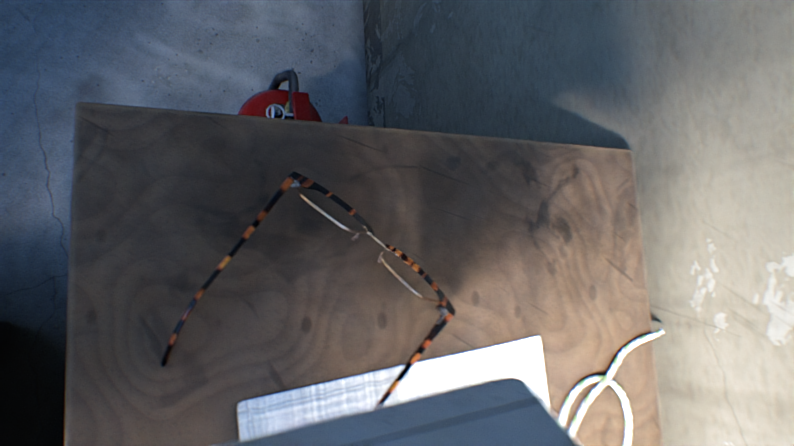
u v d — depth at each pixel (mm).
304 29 1203
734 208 423
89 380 279
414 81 998
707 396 443
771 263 395
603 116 555
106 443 278
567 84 607
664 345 483
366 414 104
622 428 431
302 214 342
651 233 498
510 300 401
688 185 462
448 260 383
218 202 320
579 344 424
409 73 1020
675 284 473
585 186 451
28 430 881
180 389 297
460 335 379
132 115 306
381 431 94
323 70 1209
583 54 583
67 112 975
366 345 347
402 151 380
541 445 75
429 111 939
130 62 1034
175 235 307
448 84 873
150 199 304
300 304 333
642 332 456
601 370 430
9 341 815
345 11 1255
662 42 487
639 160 511
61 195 952
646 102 504
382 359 351
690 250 459
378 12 1179
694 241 456
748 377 410
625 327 448
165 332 298
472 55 803
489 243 401
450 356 372
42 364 903
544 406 88
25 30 963
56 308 924
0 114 928
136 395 287
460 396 102
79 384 276
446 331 374
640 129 510
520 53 690
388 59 1122
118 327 288
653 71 496
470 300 386
